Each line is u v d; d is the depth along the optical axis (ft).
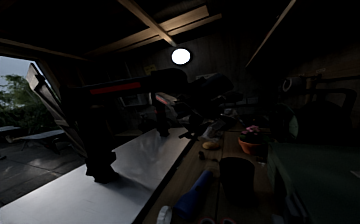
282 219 0.601
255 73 3.526
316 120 1.265
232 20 3.368
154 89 0.865
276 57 2.667
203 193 1.041
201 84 0.823
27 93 68.868
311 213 0.435
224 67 3.724
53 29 3.305
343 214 0.420
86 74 5.207
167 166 1.490
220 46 3.520
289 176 0.622
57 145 10.163
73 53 4.803
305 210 0.462
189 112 1.448
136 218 0.879
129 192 1.131
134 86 0.865
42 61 3.825
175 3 2.916
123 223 0.844
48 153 8.428
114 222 0.859
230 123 0.890
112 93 0.896
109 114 6.032
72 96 0.877
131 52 4.800
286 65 2.881
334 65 1.525
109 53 4.111
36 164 6.818
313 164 0.691
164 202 0.996
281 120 1.449
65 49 4.409
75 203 1.075
